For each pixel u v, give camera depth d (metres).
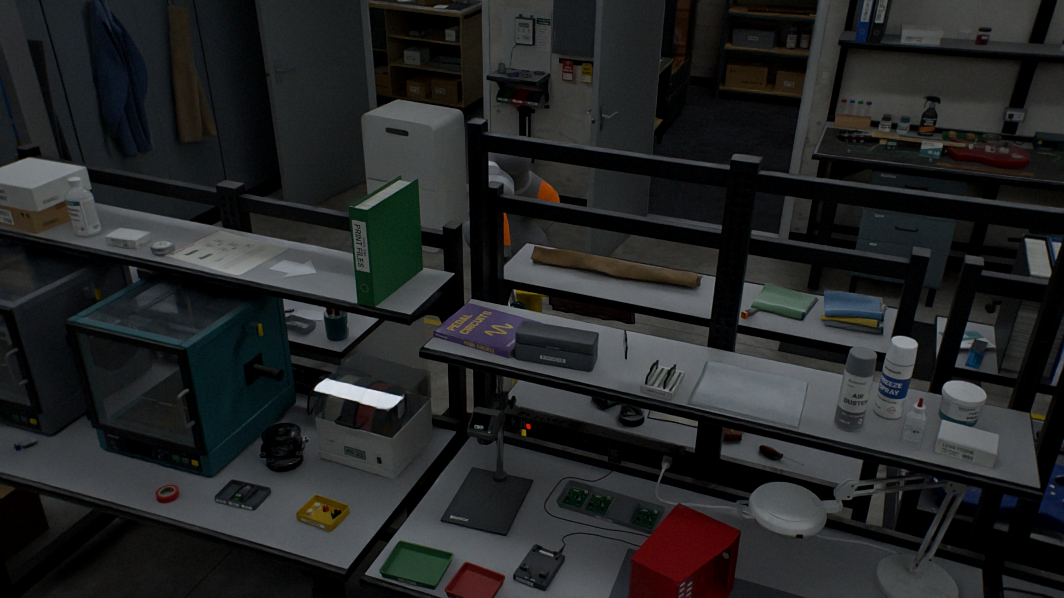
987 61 5.385
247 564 3.560
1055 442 2.351
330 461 2.877
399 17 8.663
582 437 2.820
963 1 5.294
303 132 6.366
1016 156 5.053
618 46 5.342
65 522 3.758
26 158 3.069
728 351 2.550
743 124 8.653
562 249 2.950
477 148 2.550
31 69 3.190
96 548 3.633
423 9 8.254
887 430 2.247
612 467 2.857
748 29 9.323
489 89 6.532
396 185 2.605
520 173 3.473
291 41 6.071
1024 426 2.282
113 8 5.273
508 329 2.584
